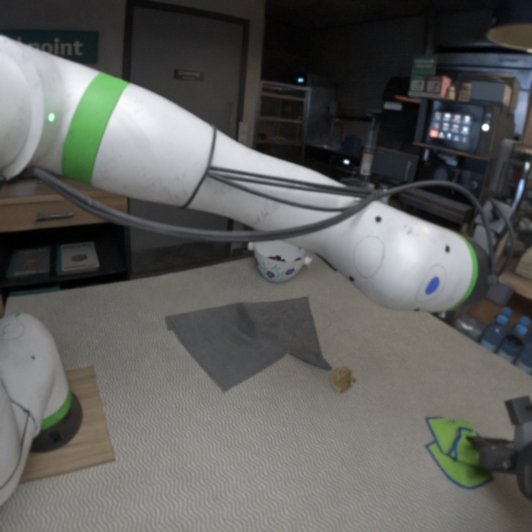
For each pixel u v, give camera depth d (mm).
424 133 1162
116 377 601
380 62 3643
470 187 1063
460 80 2114
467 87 1124
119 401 539
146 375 618
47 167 285
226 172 293
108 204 1511
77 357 639
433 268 230
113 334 736
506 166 884
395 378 600
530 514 250
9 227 1300
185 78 2059
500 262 834
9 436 209
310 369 654
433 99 1100
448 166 1154
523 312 762
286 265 966
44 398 337
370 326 801
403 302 239
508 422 418
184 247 2490
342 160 3711
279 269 977
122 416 504
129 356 669
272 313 869
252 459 433
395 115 1394
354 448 439
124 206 1555
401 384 580
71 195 200
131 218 198
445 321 933
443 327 764
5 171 207
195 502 353
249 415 530
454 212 1029
